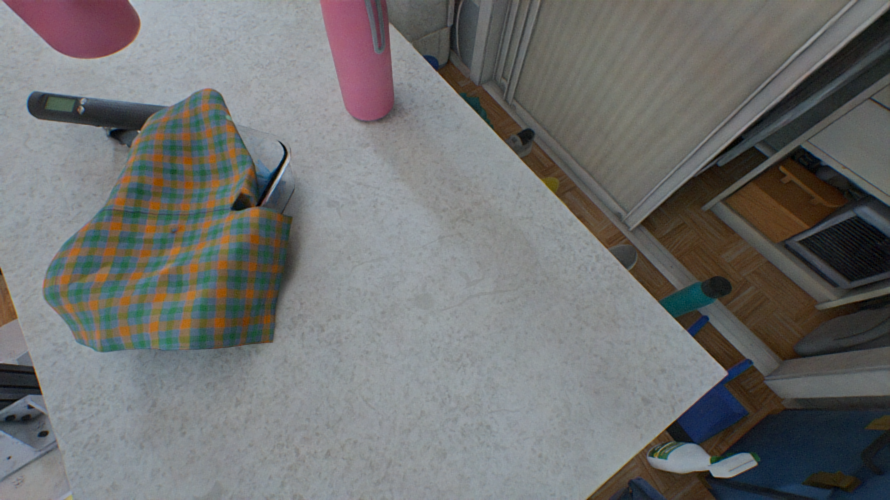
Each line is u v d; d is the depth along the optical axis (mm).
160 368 388
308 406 375
